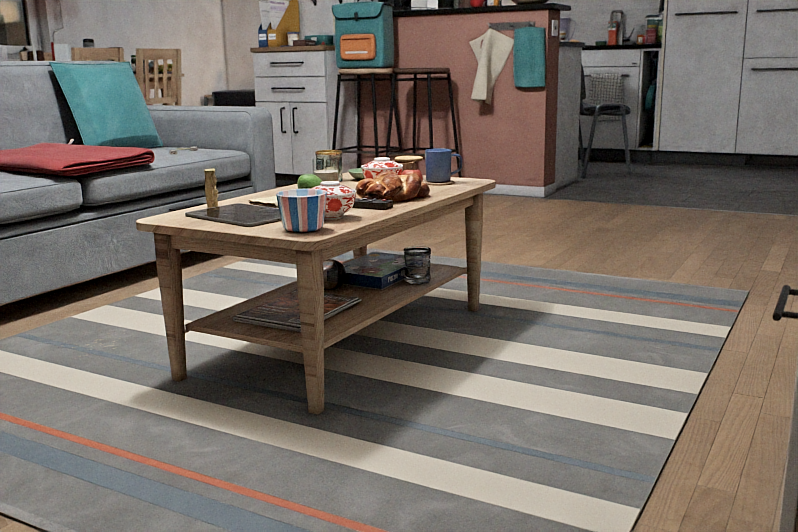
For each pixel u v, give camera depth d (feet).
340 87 16.545
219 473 5.172
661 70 19.700
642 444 5.468
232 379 6.724
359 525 4.560
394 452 5.411
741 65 18.803
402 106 16.650
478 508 4.716
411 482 5.021
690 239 11.740
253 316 6.658
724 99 19.148
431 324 8.056
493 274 9.914
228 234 5.844
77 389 6.565
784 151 18.765
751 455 5.325
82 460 5.372
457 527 4.526
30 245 8.410
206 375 6.818
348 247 6.170
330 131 16.402
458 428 5.753
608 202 14.893
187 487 5.006
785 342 7.428
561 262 10.522
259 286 9.552
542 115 15.223
